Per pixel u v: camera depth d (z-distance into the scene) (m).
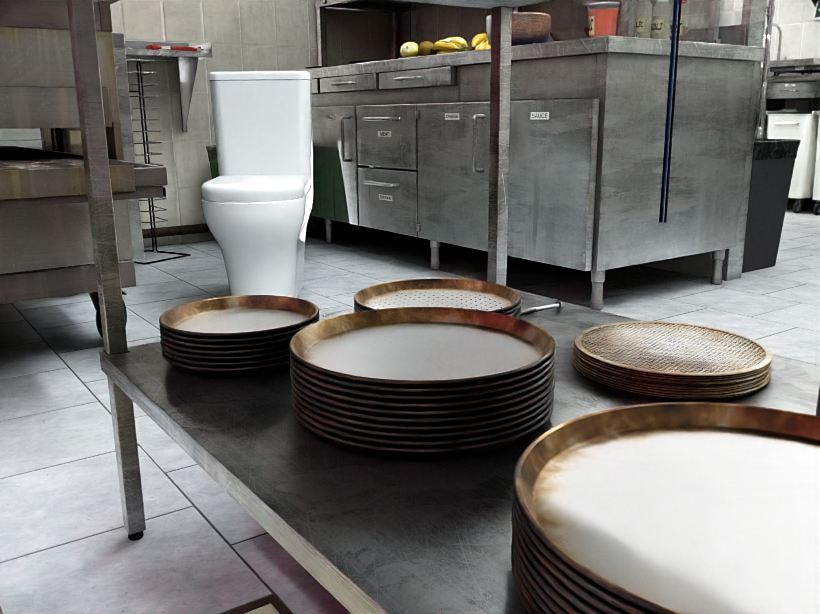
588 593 0.466
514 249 2.876
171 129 4.102
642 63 2.549
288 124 2.891
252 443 0.855
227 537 1.272
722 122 2.858
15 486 1.454
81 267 2.139
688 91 2.712
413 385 0.778
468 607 0.566
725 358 1.037
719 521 0.552
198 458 0.867
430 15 4.465
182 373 1.091
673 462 0.646
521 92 2.783
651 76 2.586
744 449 0.669
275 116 2.880
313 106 4.031
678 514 0.562
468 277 3.288
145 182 1.742
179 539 1.266
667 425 0.720
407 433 0.787
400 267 3.515
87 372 2.105
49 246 2.082
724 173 2.926
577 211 2.595
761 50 2.861
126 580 1.155
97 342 2.386
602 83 2.481
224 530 1.293
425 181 3.264
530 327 0.977
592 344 1.106
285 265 2.705
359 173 3.681
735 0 2.956
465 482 0.759
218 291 3.069
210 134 4.228
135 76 3.946
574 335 1.258
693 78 2.714
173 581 1.151
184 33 4.044
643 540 0.529
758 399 0.970
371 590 0.588
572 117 2.552
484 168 2.946
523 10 3.864
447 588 0.589
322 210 4.030
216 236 2.610
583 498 0.587
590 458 0.655
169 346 1.079
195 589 1.131
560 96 2.634
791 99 5.798
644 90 2.580
